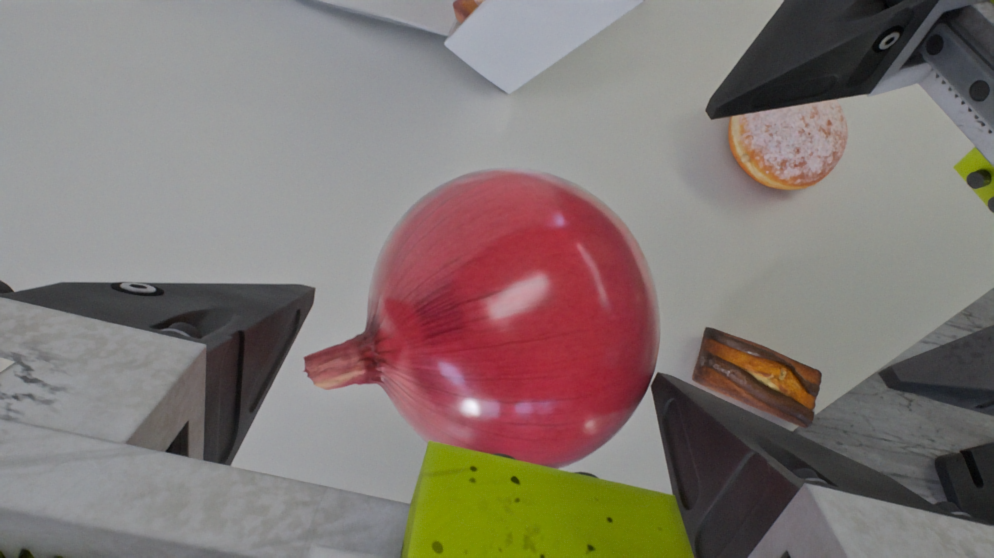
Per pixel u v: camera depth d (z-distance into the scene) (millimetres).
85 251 393
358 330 399
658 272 434
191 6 448
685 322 426
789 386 393
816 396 405
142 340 78
